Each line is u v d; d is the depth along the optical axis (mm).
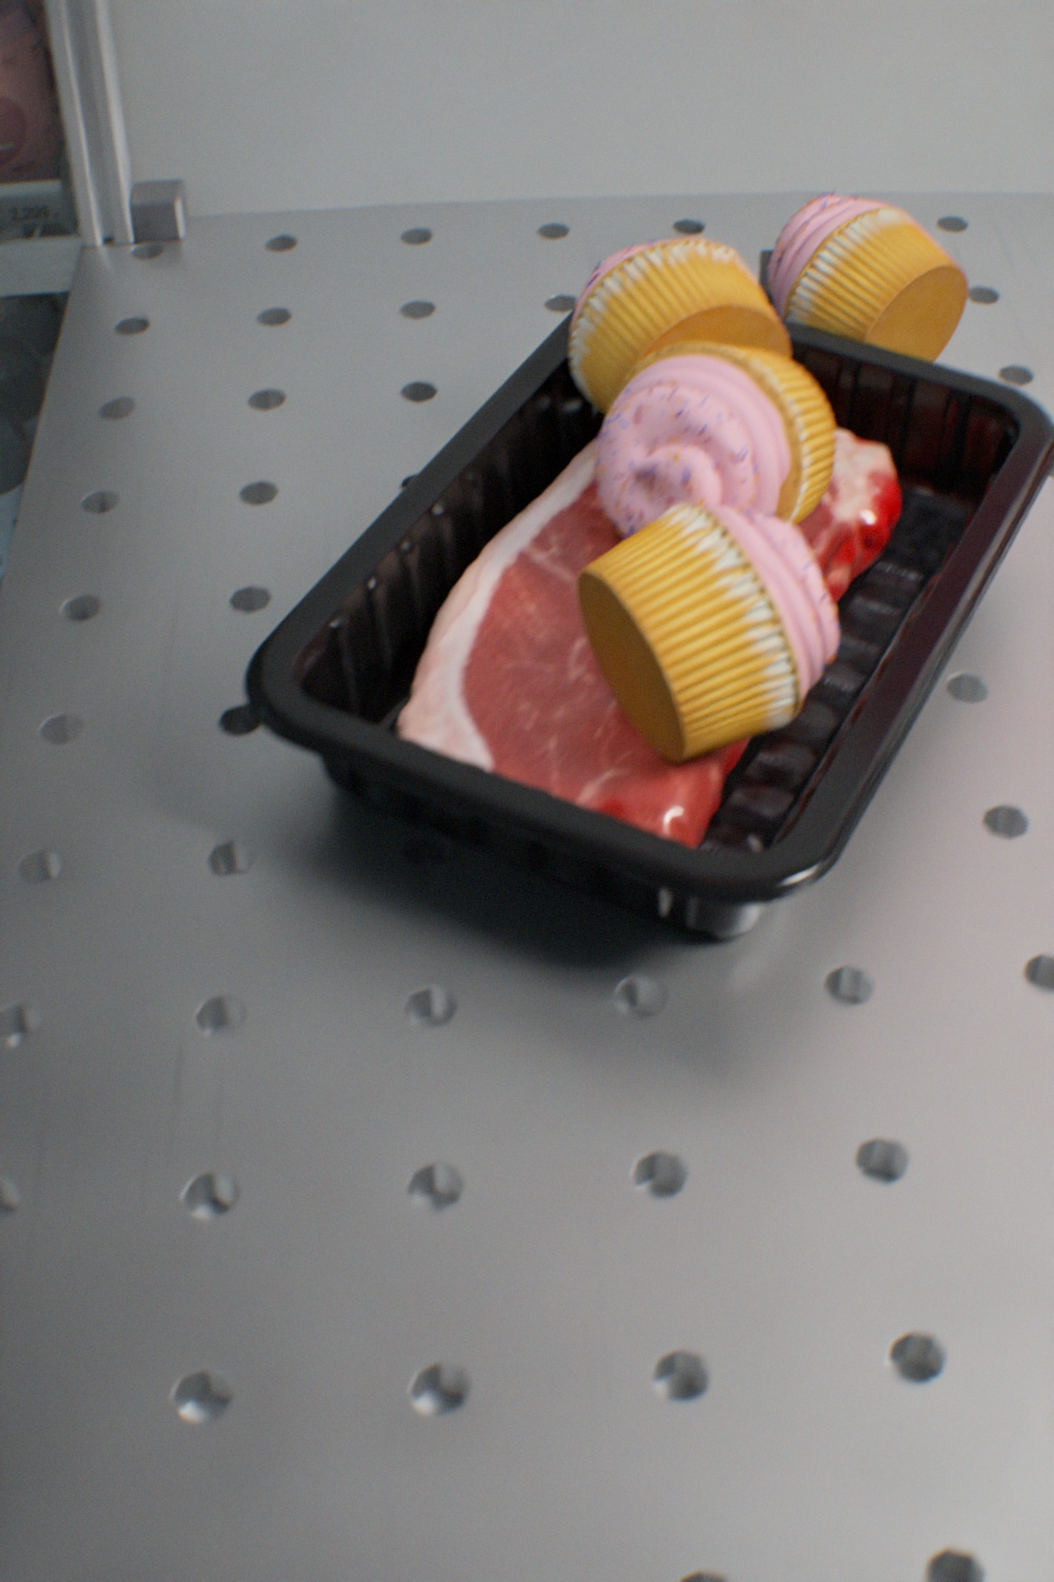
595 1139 460
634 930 503
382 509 622
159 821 531
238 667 572
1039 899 508
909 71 721
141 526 619
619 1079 471
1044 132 742
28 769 545
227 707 561
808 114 734
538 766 511
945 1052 475
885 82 725
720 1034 480
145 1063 476
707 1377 421
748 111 732
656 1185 464
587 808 475
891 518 589
